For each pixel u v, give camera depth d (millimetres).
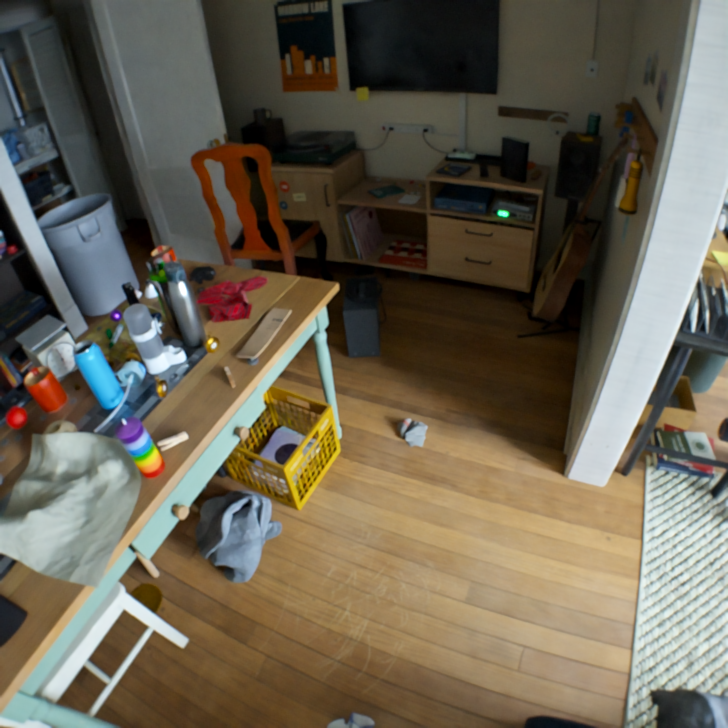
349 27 2320
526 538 1545
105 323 1471
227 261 2444
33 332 1195
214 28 2687
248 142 2789
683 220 972
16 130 3499
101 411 1141
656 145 1015
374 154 2894
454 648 1279
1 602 656
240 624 1378
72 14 2968
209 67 2169
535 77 2193
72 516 882
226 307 1437
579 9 1875
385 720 1130
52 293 2506
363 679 1228
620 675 1139
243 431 1143
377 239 3036
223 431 1116
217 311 1429
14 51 3321
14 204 2140
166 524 970
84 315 2946
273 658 1289
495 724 1090
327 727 1117
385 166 2920
